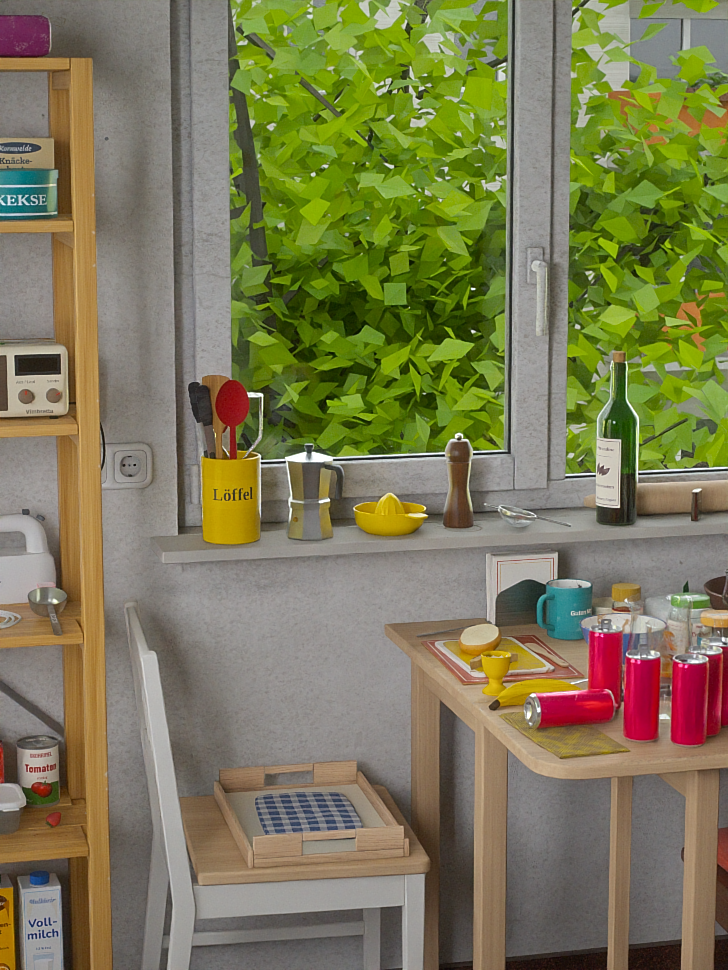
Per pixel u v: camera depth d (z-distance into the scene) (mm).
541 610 3834
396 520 3853
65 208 3689
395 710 4045
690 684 3209
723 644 3319
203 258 3856
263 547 3785
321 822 3707
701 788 3261
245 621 3945
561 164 4011
